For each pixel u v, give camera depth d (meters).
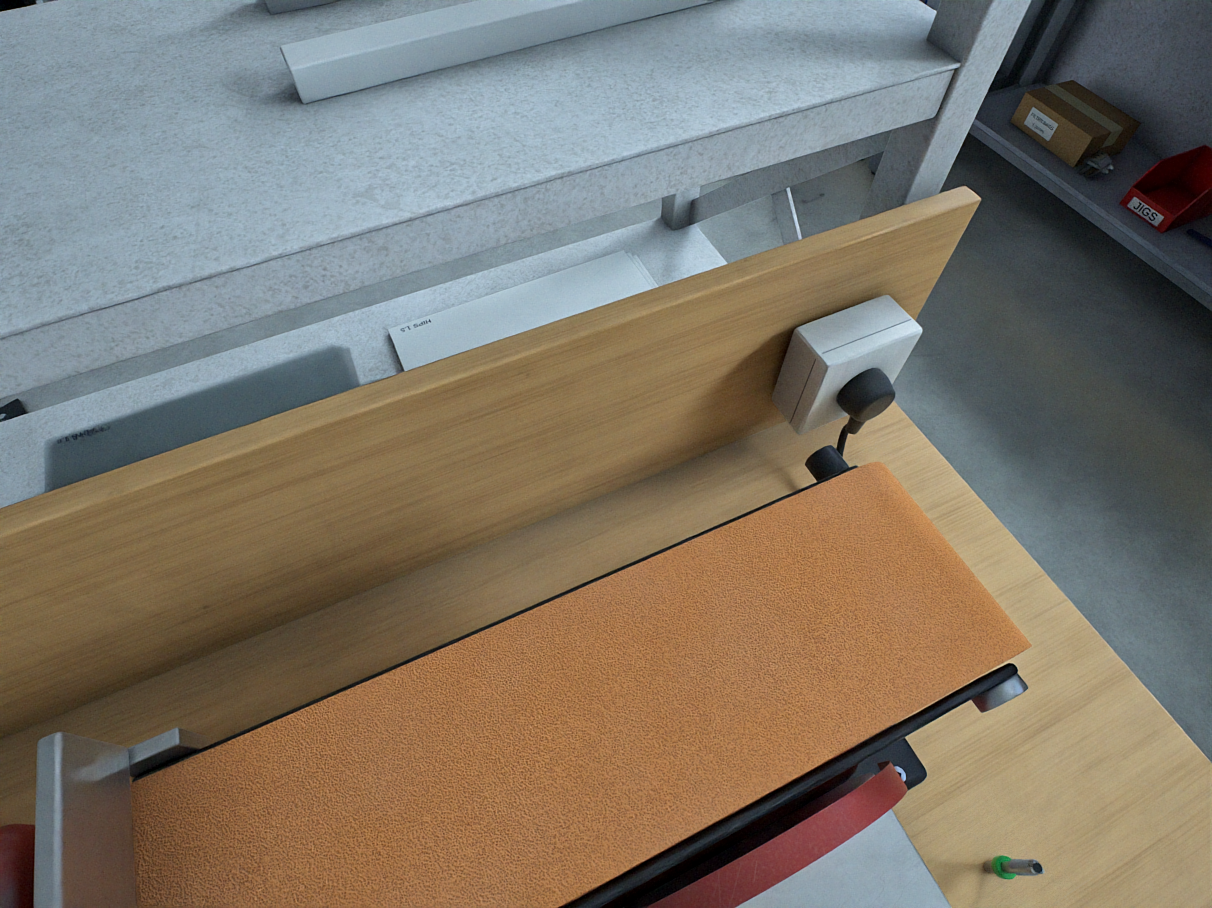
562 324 0.371
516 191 0.317
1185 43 1.841
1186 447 1.620
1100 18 2.016
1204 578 1.428
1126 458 1.604
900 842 0.318
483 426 0.393
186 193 0.313
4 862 0.225
